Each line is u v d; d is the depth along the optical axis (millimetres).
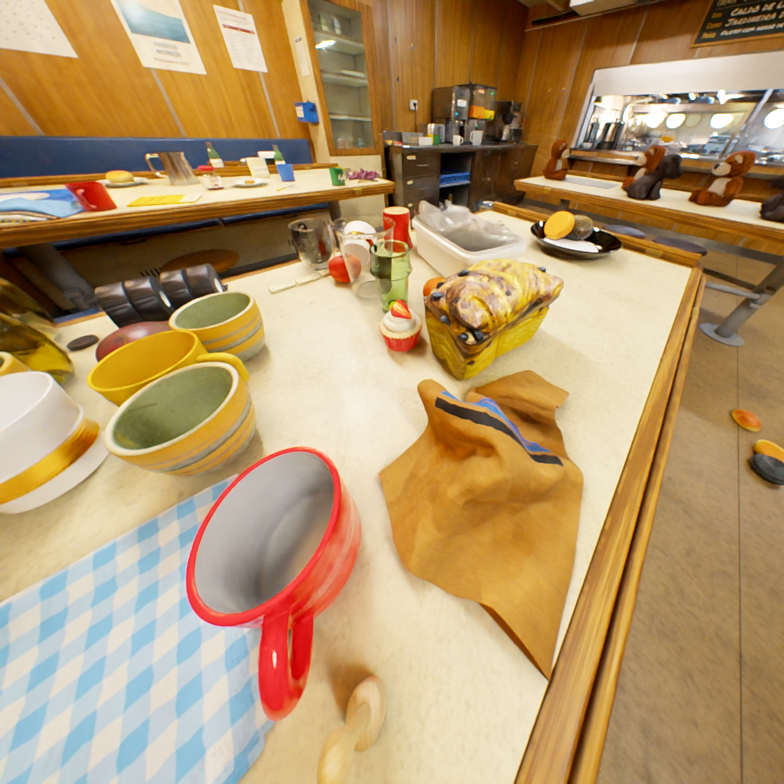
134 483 232
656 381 356
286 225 2023
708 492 863
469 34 2803
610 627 180
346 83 2090
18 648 150
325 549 139
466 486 197
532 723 146
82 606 164
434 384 254
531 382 321
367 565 195
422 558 185
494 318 273
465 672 158
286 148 2074
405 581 189
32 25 1207
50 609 161
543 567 191
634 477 254
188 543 193
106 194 856
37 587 164
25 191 1025
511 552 200
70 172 1430
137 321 360
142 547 187
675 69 2540
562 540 210
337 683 153
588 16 2829
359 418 292
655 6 2474
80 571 172
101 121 1452
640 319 476
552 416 250
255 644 162
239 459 252
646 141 8729
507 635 170
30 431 194
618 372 366
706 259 2578
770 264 2540
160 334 276
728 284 2142
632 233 1819
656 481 256
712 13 2247
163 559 184
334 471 168
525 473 203
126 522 210
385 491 227
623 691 546
